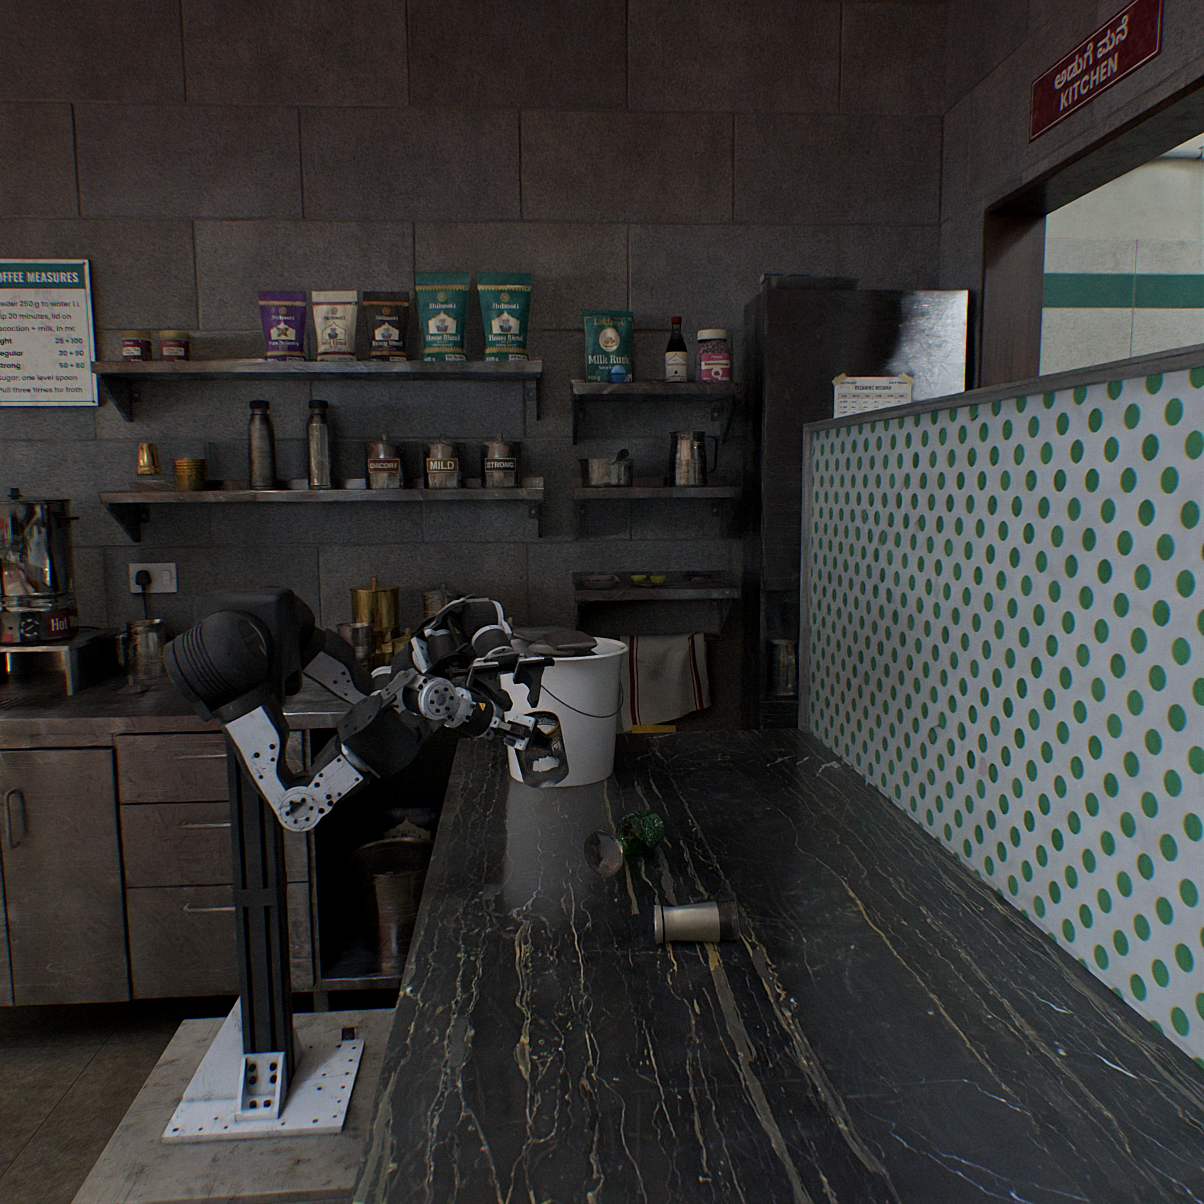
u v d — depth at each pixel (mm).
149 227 2739
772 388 2621
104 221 2730
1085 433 1188
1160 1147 883
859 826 1707
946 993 1150
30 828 2317
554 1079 991
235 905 1433
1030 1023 1086
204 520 2846
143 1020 2583
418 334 2820
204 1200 1282
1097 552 1168
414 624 2920
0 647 2510
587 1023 1093
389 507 2874
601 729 1953
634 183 2808
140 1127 1421
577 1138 902
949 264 2817
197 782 2328
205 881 2359
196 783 2329
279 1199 1291
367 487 2724
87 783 2312
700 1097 960
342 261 2783
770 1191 832
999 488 1403
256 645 1274
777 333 2604
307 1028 1676
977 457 1469
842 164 2838
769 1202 820
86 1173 2010
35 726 2287
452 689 1314
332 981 2431
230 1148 1374
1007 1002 1130
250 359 2782
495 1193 833
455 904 1404
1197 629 997
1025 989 1158
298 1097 1471
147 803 2333
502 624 1602
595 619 2953
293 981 2403
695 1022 1093
